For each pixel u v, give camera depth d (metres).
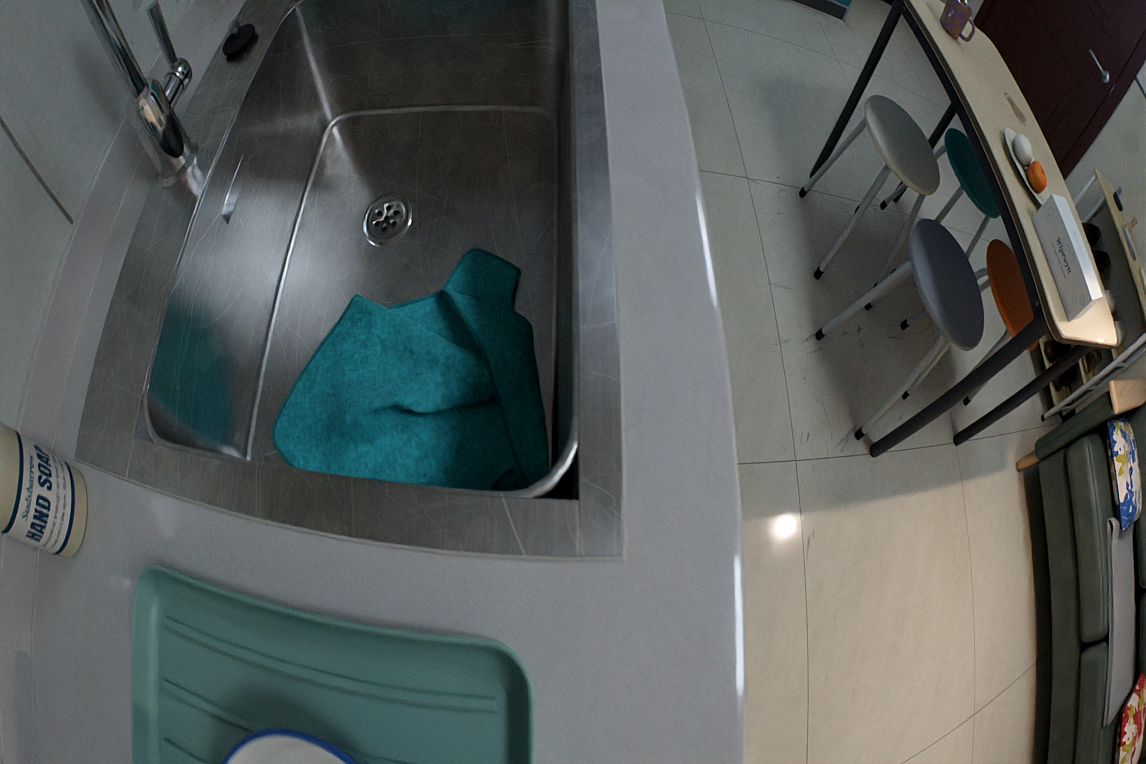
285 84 0.449
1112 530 0.576
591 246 0.313
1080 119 0.968
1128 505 0.534
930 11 0.830
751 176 1.501
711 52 1.754
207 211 0.334
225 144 0.350
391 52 0.514
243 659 0.201
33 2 0.154
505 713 0.209
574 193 0.330
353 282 0.487
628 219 0.325
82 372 0.259
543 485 0.257
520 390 0.428
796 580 1.028
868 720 0.871
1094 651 0.504
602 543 0.245
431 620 0.228
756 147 1.558
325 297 0.479
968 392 0.766
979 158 0.702
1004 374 1.273
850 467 1.139
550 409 0.446
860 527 1.075
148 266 0.297
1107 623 0.482
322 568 0.233
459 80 0.554
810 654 0.955
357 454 0.418
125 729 0.169
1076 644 0.609
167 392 0.287
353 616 0.225
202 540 0.229
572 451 0.265
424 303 0.479
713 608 0.234
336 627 0.209
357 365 0.446
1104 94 0.767
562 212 0.453
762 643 0.973
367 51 0.509
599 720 0.212
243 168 0.385
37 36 0.170
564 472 0.263
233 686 0.196
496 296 0.476
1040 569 0.964
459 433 0.432
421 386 0.430
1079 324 0.485
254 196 0.413
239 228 0.390
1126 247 0.669
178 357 0.302
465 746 0.201
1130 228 0.690
